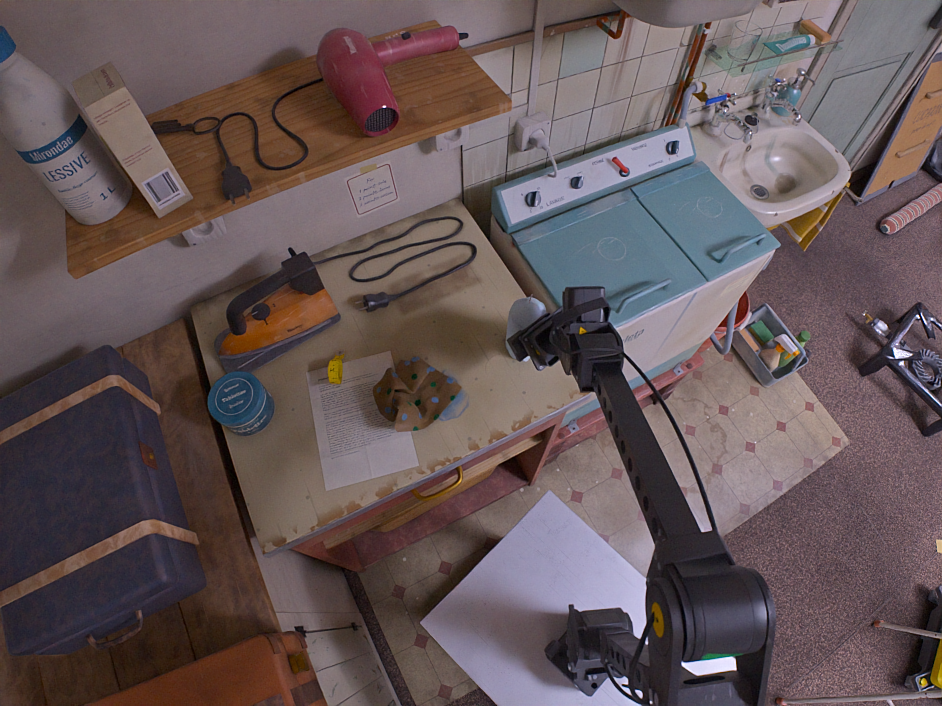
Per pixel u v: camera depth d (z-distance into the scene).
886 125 2.090
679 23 0.714
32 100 0.441
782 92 1.363
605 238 1.114
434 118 0.673
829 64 1.452
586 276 1.065
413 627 1.516
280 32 0.701
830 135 1.899
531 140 1.091
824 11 1.209
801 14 1.181
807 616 1.509
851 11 1.247
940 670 1.274
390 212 1.131
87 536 0.703
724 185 1.200
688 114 1.333
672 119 1.301
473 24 0.842
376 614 1.533
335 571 1.495
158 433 0.907
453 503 1.668
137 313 0.993
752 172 1.458
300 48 0.736
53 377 0.829
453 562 1.610
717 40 1.136
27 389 0.817
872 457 1.760
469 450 0.910
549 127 1.088
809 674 1.422
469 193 1.195
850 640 1.463
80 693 0.714
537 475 1.614
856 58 1.494
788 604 1.530
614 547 1.630
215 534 0.853
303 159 0.633
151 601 0.719
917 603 1.503
